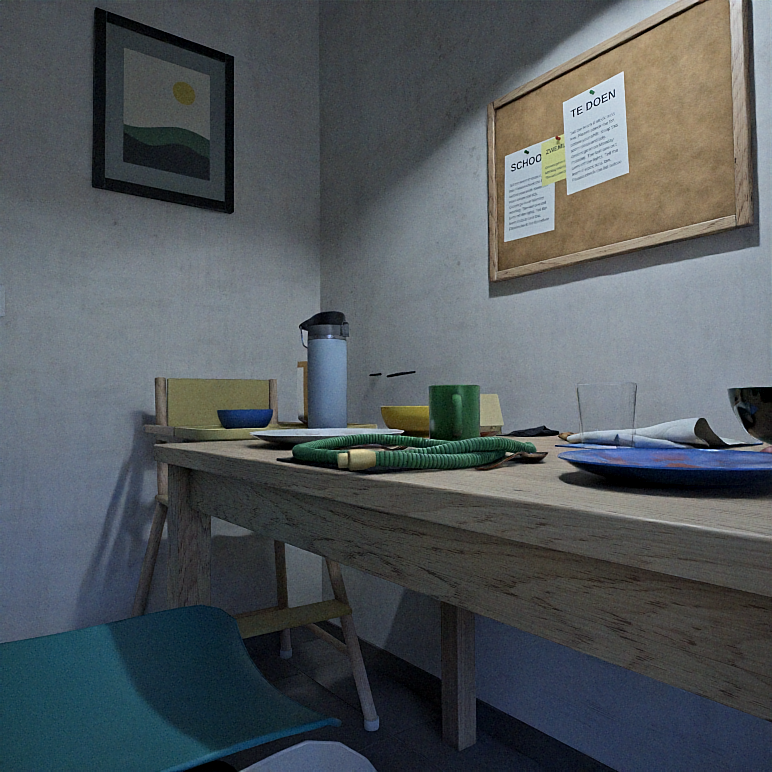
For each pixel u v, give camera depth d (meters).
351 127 2.060
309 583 2.135
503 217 1.488
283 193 2.128
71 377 1.703
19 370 1.627
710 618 0.362
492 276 1.503
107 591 1.739
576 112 1.324
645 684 1.195
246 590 1.993
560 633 0.447
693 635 0.370
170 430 1.449
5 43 1.635
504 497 0.442
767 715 0.337
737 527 0.326
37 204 1.667
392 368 1.858
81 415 1.715
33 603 1.628
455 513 0.479
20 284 1.636
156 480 1.832
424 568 0.568
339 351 1.222
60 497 1.676
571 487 0.488
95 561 1.723
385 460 0.597
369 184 1.970
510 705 1.467
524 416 1.447
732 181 1.066
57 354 1.684
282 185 2.127
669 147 1.157
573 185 1.327
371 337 1.948
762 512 0.370
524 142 1.440
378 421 1.911
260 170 2.078
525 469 0.625
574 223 1.325
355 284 2.026
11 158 1.634
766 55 1.040
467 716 1.455
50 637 0.917
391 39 1.889
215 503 0.976
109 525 1.749
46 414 1.662
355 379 2.017
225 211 1.976
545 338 1.402
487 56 1.562
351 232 2.050
